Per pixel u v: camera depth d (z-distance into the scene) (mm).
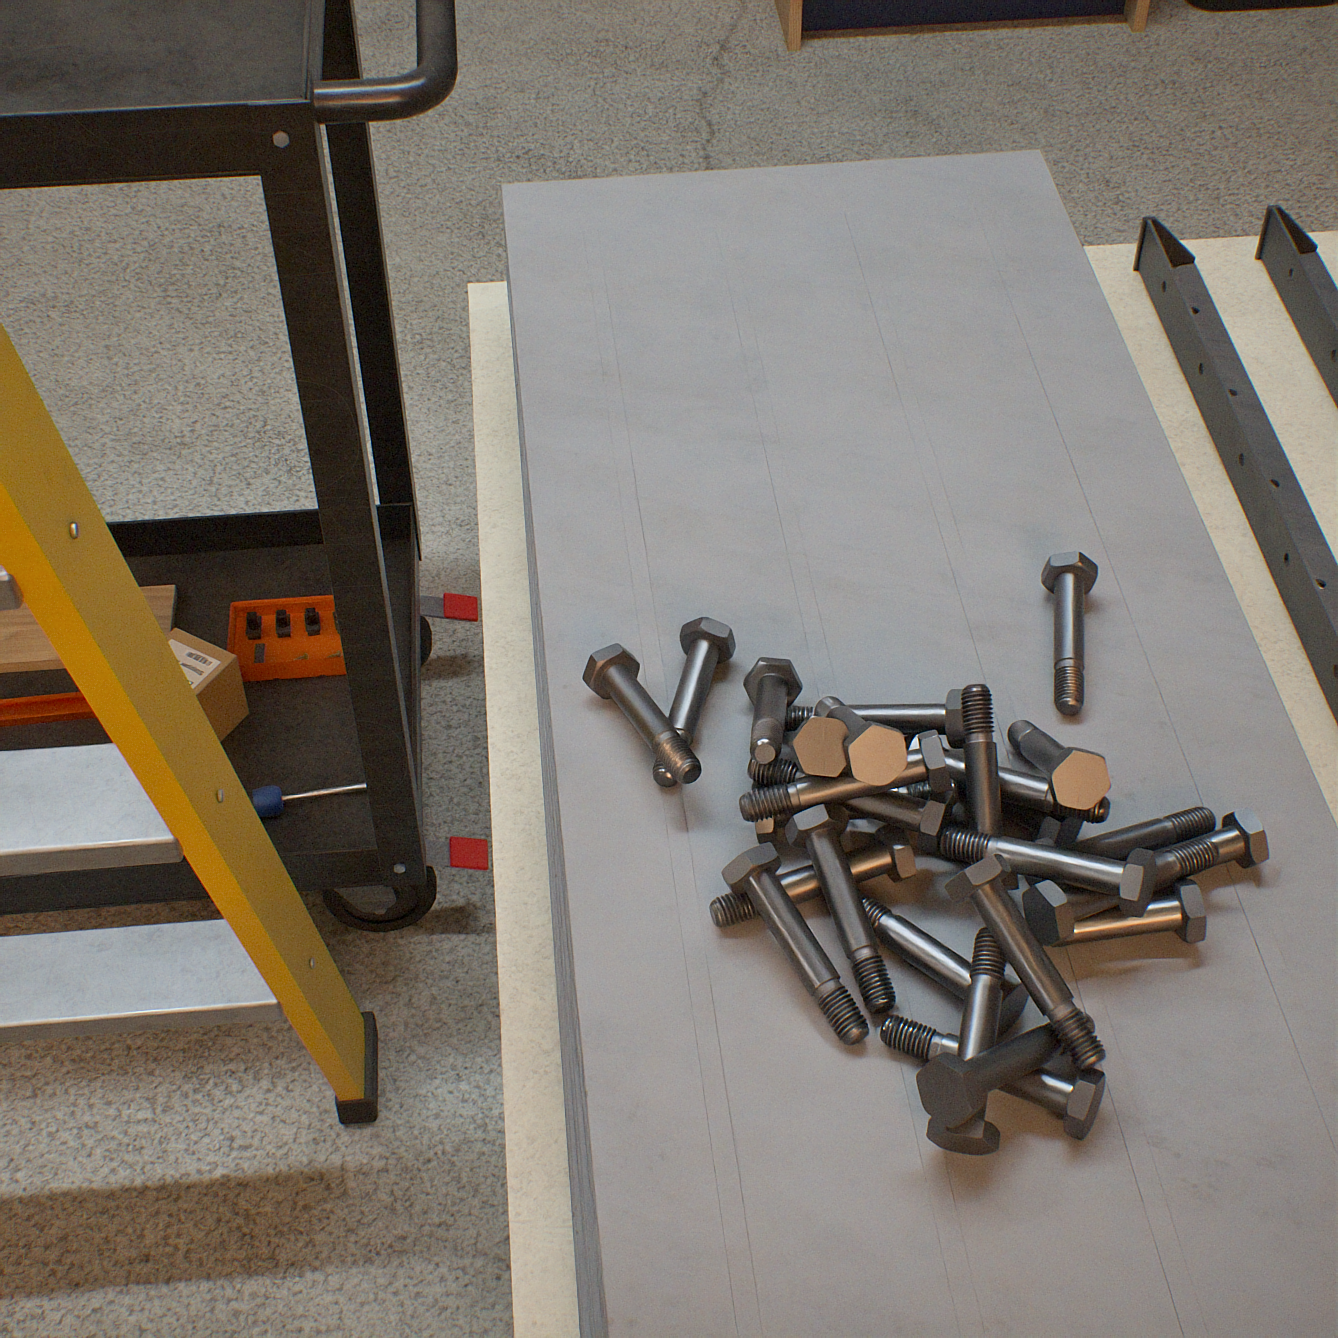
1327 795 917
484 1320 1566
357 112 1206
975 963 705
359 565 1437
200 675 1761
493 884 1862
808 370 990
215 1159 1665
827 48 2914
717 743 820
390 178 2682
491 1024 1755
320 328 1289
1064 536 905
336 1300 1578
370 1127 1685
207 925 1471
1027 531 908
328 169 2698
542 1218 772
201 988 1432
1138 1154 688
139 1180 1652
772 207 1089
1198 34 2936
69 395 2365
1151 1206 675
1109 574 888
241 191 2662
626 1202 677
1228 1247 665
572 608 875
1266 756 814
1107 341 1005
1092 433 955
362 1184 1648
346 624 1477
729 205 1090
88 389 2373
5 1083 1716
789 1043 720
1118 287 1189
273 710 1834
